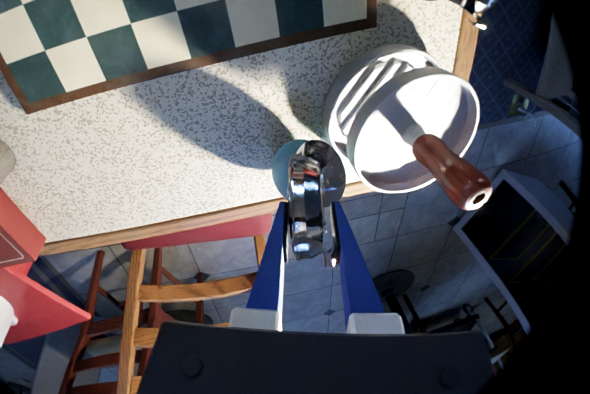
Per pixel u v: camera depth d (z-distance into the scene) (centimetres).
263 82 27.9
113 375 248.7
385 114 24.4
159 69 25.5
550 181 166.3
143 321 110.9
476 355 6.9
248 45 25.3
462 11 26.0
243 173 33.9
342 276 13.4
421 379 6.8
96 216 35.0
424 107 24.5
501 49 109.6
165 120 28.9
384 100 22.5
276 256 13.7
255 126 30.5
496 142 138.7
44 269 152.4
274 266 13.2
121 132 29.1
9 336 61.8
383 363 7.4
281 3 23.7
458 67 29.2
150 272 162.2
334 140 32.2
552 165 157.3
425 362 7.1
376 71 27.8
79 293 167.8
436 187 151.1
